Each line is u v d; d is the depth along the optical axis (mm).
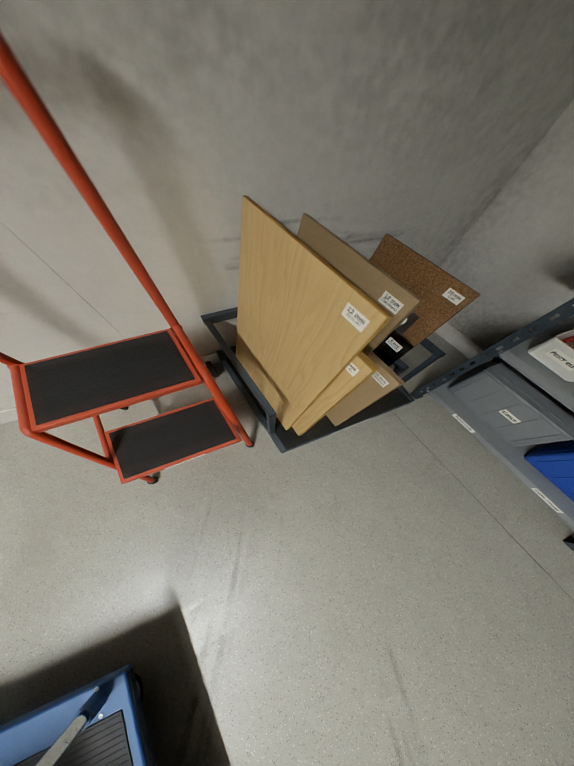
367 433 1037
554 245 810
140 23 321
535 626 746
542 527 884
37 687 642
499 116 612
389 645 711
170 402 1070
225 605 740
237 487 908
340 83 447
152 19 322
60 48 317
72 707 522
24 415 515
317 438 967
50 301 614
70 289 606
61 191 439
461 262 1071
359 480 939
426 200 768
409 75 473
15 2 281
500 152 709
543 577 809
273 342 706
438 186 737
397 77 469
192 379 572
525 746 627
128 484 897
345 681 671
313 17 369
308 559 806
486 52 485
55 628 699
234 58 376
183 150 450
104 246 546
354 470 957
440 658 702
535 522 892
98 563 778
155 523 839
